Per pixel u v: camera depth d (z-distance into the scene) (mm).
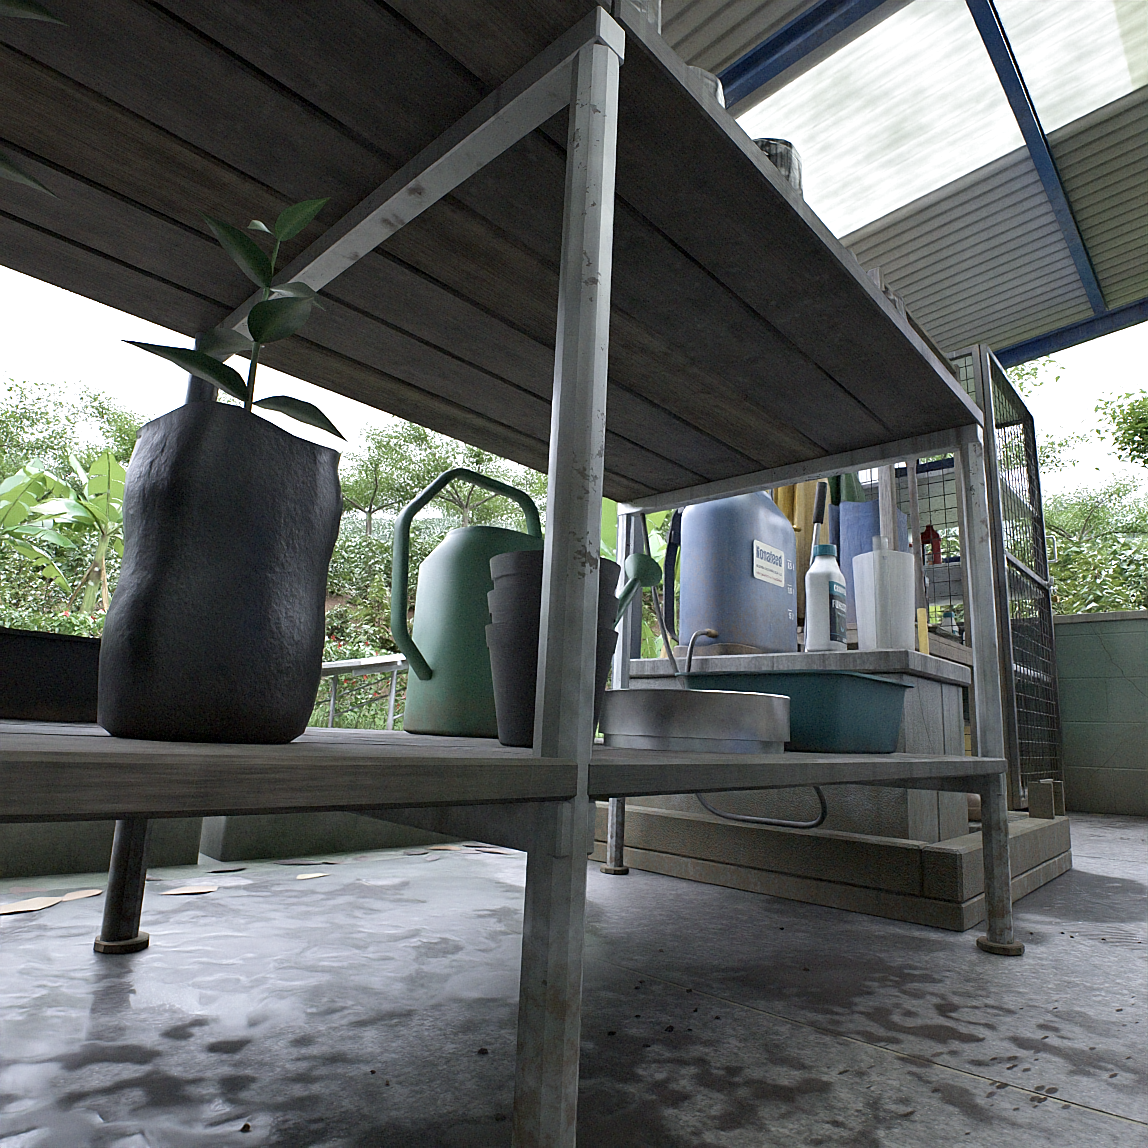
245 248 428
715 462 1355
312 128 619
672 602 1797
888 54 2297
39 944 818
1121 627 3257
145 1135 461
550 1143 360
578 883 391
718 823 1394
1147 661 3168
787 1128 515
